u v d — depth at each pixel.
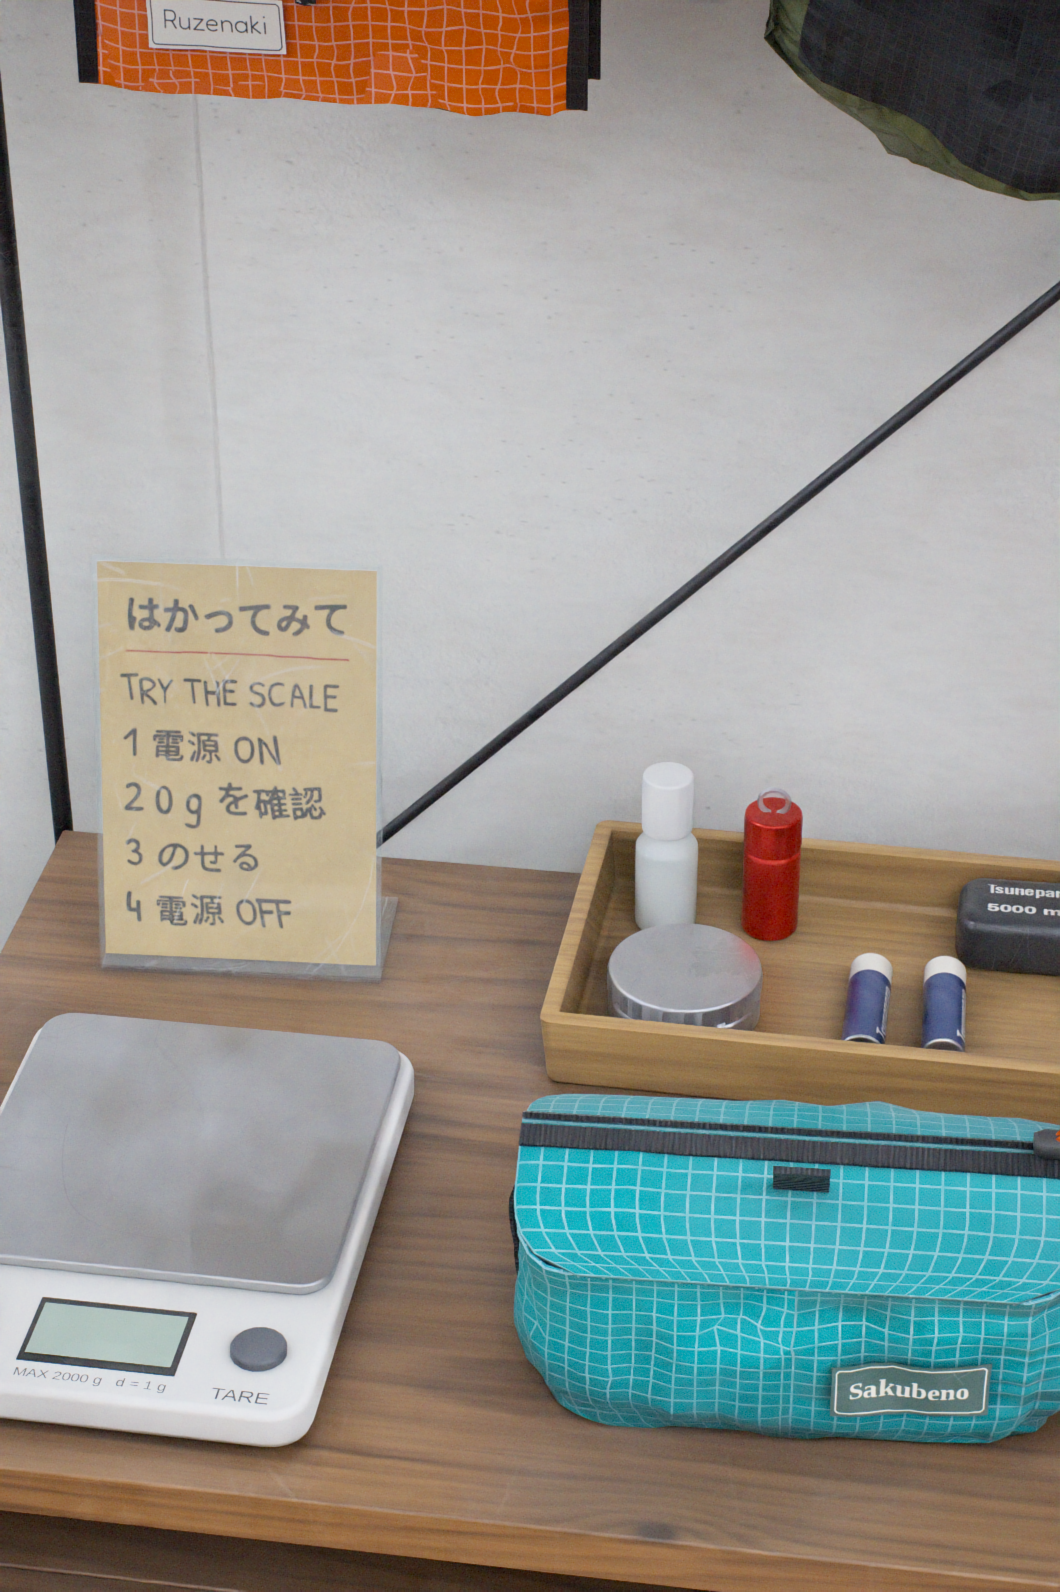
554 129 1.088
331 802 1.122
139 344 1.155
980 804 1.201
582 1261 0.918
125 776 1.126
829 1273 0.912
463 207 1.108
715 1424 0.947
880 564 1.155
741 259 1.102
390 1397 0.962
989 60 0.929
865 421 1.126
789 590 1.166
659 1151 0.933
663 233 1.101
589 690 1.202
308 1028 1.117
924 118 0.950
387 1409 0.957
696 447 1.142
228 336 1.148
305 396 1.156
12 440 1.185
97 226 1.133
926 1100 1.065
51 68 1.105
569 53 0.978
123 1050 1.072
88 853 1.211
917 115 0.951
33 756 1.258
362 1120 1.040
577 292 1.118
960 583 1.154
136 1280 0.981
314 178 1.111
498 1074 1.095
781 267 1.101
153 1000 1.132
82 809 1.267
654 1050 1.073
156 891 1.137
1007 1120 0.961
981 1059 1.053
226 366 1.154
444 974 1.144
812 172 1.081
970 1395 0.924
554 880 1.194
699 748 1.208
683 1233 0.919
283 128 1.103
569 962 1.101
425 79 0.991
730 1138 0.935
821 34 0.942
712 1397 0.933
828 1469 0.935
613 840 1.174
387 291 1.129
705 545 1.162
